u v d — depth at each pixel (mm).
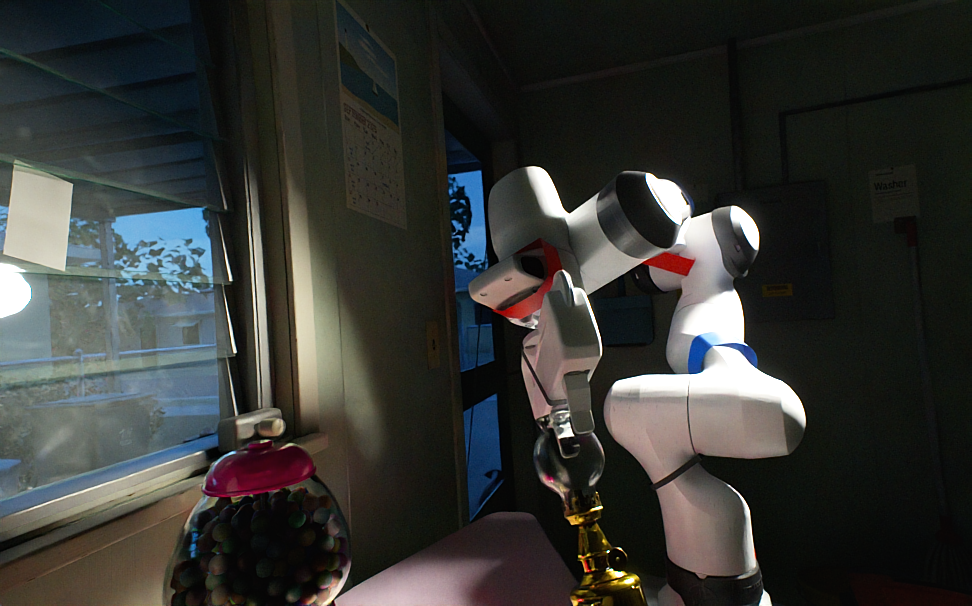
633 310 2408
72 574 518
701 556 744
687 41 2280
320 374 889
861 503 2213
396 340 1162
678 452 765
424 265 1340
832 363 2236
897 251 2185
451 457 1426
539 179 630
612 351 2456
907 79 2185
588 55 2321
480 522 1043
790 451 724
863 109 2218
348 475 950
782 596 2283
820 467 2247
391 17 1267
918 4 2165
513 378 2441
